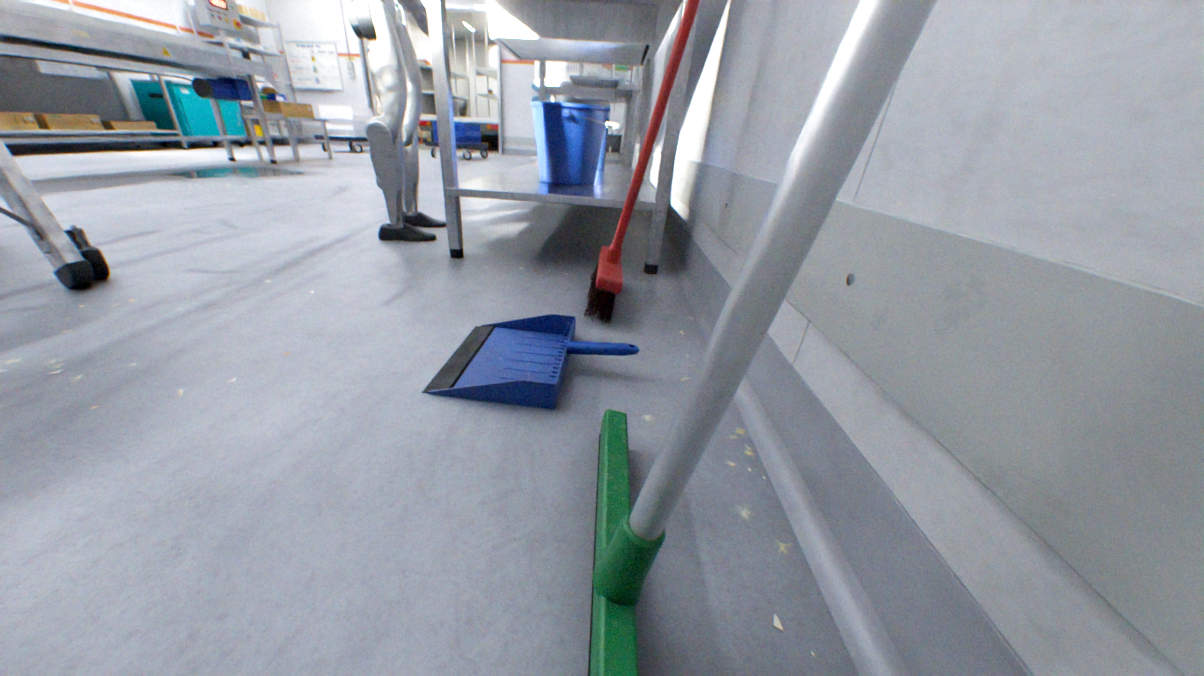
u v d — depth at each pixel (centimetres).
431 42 97.3
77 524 37.0
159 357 63.9
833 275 42.4
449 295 95.8
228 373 61.2
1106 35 20.1
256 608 31.8
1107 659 17.9
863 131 14.6
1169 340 16.5
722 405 20.9
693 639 32.0
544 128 129.0
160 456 45.4
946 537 27.0
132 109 469.6
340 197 213.9
